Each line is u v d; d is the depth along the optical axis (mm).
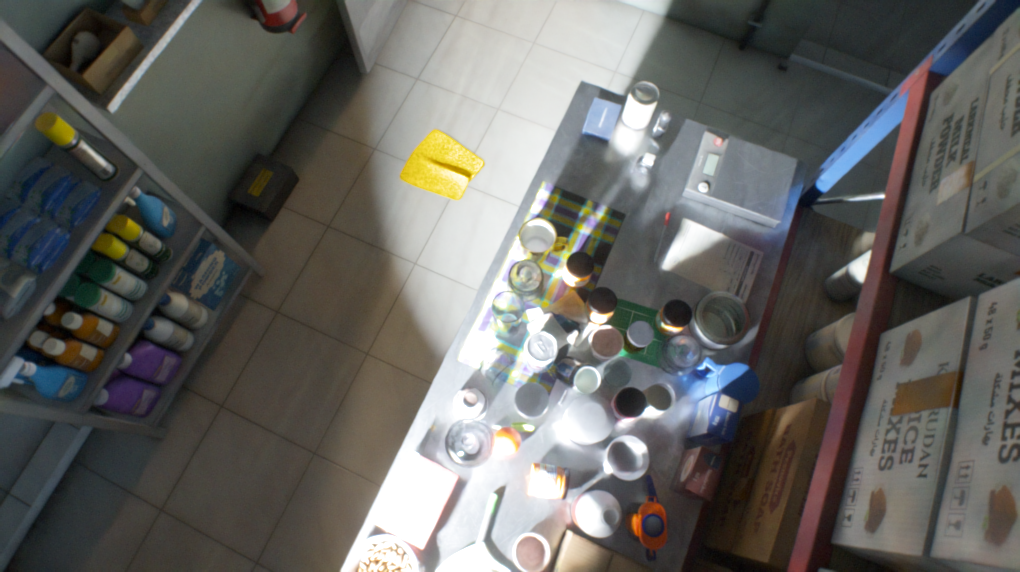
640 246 1438
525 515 1235
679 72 2642
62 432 2128
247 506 2039
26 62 1140
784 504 1028
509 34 2721
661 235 1448
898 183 1023
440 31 2731
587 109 1573
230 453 2100
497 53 2685
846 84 2615
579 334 1357
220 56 2005
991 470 589
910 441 730
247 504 2042
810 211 1610
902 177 1017
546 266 1422
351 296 2297
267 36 2190
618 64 2659
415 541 1176
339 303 2288
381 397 2164
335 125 2562
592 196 1485
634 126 1536
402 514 1193
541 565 1160
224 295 2176
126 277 1681
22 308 1388
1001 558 536
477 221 2400
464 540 1219
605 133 1527
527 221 1361
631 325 1277
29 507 2040
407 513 1194
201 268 1986
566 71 2648
